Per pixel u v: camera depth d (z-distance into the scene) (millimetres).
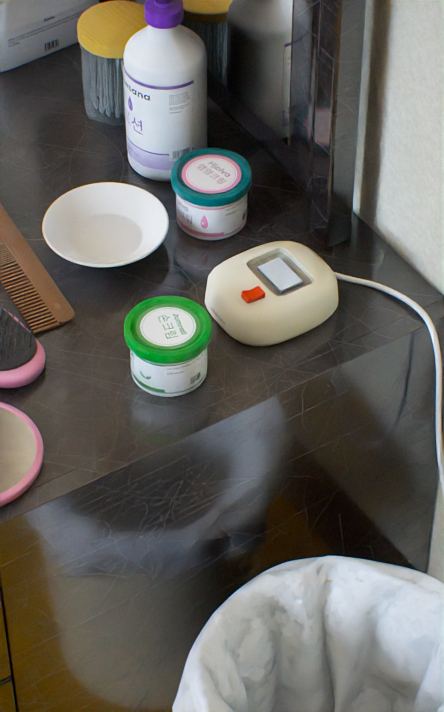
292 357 1631
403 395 1707
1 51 1881
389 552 1863
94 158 1809
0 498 1511
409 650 1702
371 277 1698
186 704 1617
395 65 1604
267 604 1697
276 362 1627
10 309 1671
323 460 1701
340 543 1803
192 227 1725
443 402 1750
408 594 1686
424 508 1848
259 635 1706
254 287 1633
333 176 1663
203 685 1610
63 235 1717
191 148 1762
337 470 1723
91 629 1666
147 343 1571
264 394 1602
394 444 1748
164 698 1803
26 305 1671
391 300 1678
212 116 1852
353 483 1751
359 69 1596
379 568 1697
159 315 1593
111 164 1803
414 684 1728
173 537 1648
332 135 1631
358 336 1648
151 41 1698
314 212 1712
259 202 1766
